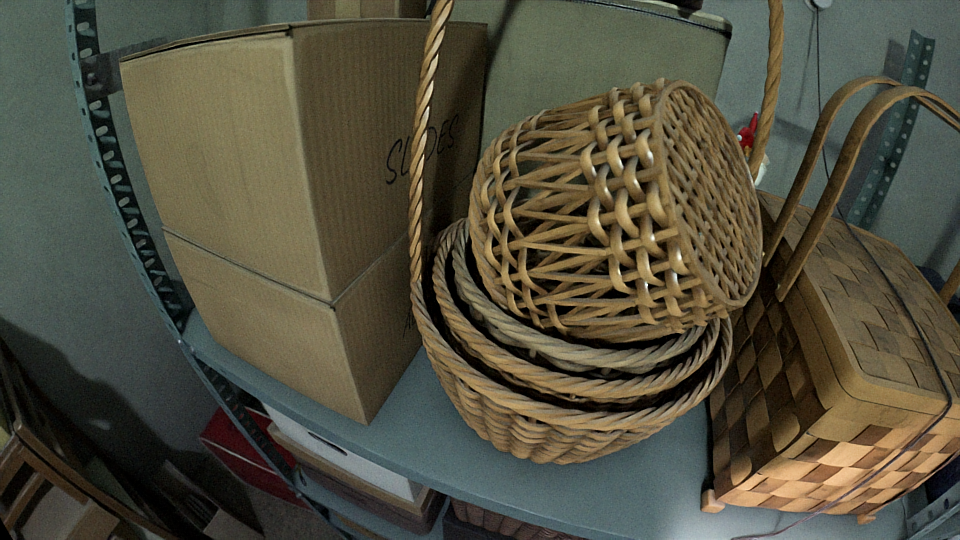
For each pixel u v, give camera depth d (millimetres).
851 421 175
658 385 234
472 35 351
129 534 581
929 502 208
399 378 420
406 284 374
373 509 687
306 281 254
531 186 236
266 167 206
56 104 544
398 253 339
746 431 283
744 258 225
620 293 456
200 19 925
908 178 535
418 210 285
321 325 278
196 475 1298
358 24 195
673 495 316
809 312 237
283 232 233
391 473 475
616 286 206
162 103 214
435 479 328
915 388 143
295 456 667
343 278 263
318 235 225
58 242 657
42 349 611
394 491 532
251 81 174
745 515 286
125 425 945
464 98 381
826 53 512
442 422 383
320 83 184
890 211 596
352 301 282
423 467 337
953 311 303
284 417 529
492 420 272
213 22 954
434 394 412
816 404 194
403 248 347
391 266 332
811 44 519
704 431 381
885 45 427
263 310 305
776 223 313
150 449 1061
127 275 940
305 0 833
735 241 217
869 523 230
